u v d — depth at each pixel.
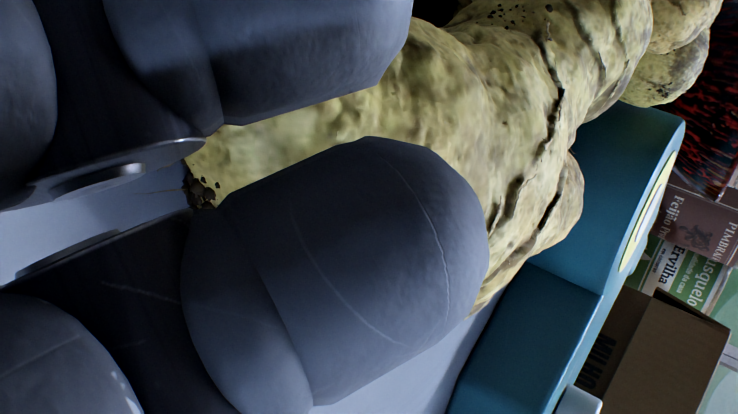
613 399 0.476
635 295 0.519
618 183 0.248
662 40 0.209
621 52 0.119
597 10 0.113
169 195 0.087
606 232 0.250
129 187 0.081
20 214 0.069
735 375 2.486
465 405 0.276
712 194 0.361
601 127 0.258
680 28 0.204
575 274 0.269
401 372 0.207
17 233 0.070
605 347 0.504
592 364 0.501
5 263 0.070
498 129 0.090
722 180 0.344
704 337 0.488
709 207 0.535
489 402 0.270
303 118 0.070
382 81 0.077
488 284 0.102
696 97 0.337
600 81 0.119
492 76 0.092
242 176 0.071
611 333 0.509
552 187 0.102
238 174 0.072
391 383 0.202
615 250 0.251
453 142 0.081
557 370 0.267
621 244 0.250
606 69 0.118
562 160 0.102
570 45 0.110
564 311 0.275
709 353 0.483
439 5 0.130
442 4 0.131
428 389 0.244
